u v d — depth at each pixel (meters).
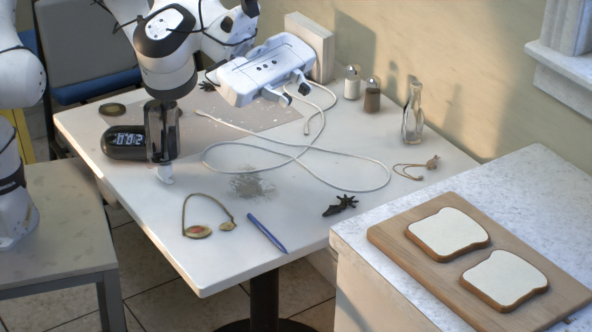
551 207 1.701
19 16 3.111
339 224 1.647
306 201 1.895
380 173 1.978
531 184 1.756
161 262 2.846
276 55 1.660
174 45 1.626
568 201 1.717
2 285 1.780
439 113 2.114
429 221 1.610
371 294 1.635
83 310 2.673
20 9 3.100
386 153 2.039
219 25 1.629
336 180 1.955
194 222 1.832
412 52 2.127
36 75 1.707
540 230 1.647
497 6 1.851
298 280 2.796
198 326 2.633
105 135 1.983
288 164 1.997
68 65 2.540
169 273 2.807
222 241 1.788
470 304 1.467
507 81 1.895
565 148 1.818
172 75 1.676
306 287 2.772
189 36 1.645
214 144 2.041
